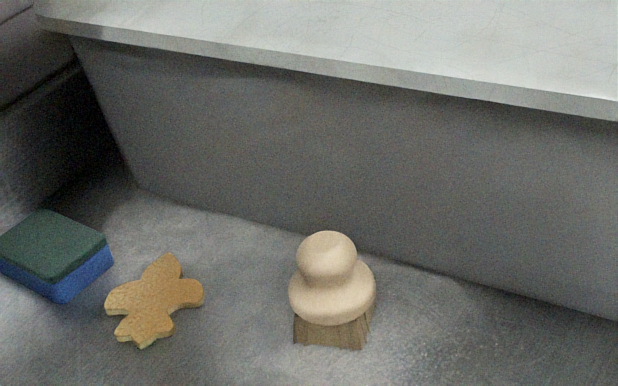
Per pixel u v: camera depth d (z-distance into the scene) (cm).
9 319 68.8
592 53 49.9
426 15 57.6
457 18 56.5
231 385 59.4
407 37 55.3
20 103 78.5
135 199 80.4
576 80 47.3
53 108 80.9
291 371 59.7
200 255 72.0
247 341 62.7
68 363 63.6
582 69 48.6
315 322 58.6
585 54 50.0
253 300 66.3
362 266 61.0
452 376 57.2
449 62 51.2
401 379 57.6
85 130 85.1
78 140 84.6
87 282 70.4
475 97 49.9
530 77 48.3
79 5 68.8
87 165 86.5
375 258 68.3
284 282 67.5
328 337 60.4
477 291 63.5
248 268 69.6
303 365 60.0
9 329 67.8
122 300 67.0
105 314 67.5
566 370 56.2
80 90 83.4
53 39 84.1
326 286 58.1
